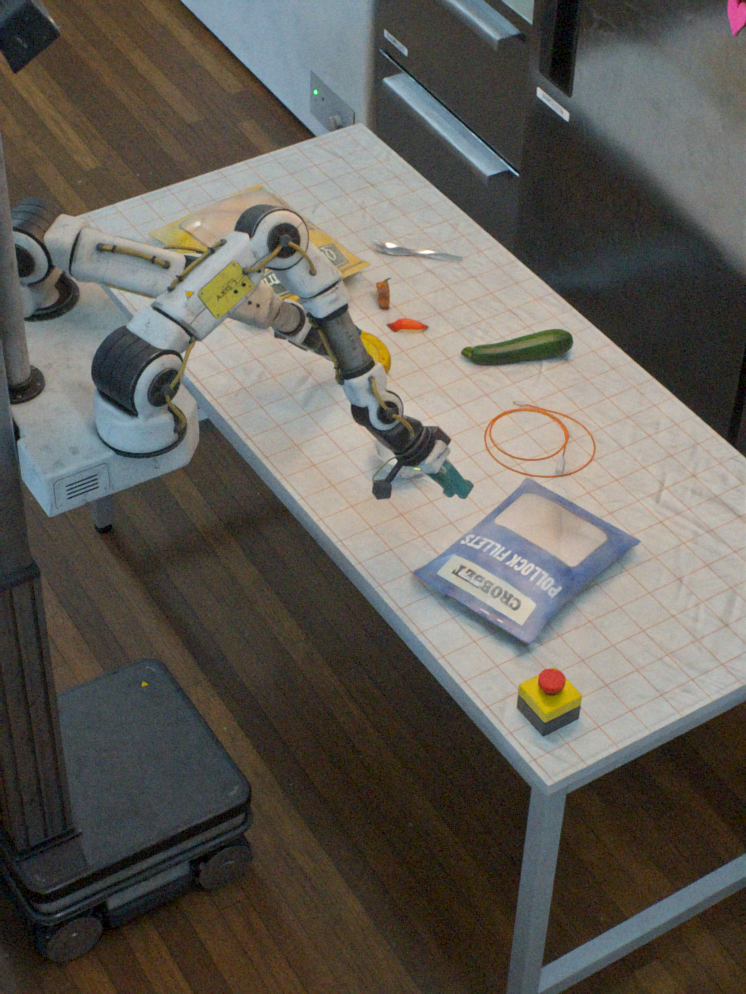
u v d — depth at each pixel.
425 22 4.650
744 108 3.302
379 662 4.076
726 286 3.521
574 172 3.846
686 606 3.086
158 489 4.449
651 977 3.532
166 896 3.575
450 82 4.641
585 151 3.785
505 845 3.740
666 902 3.389
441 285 3.686
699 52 3.360
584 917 3.623
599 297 3.920
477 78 4.522
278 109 5.627
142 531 4.348
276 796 3.815
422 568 3.095
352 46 5.076
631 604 3.087
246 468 4.506
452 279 3.700
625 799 3.826
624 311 3.855
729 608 3.085
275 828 3.759
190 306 2.729
